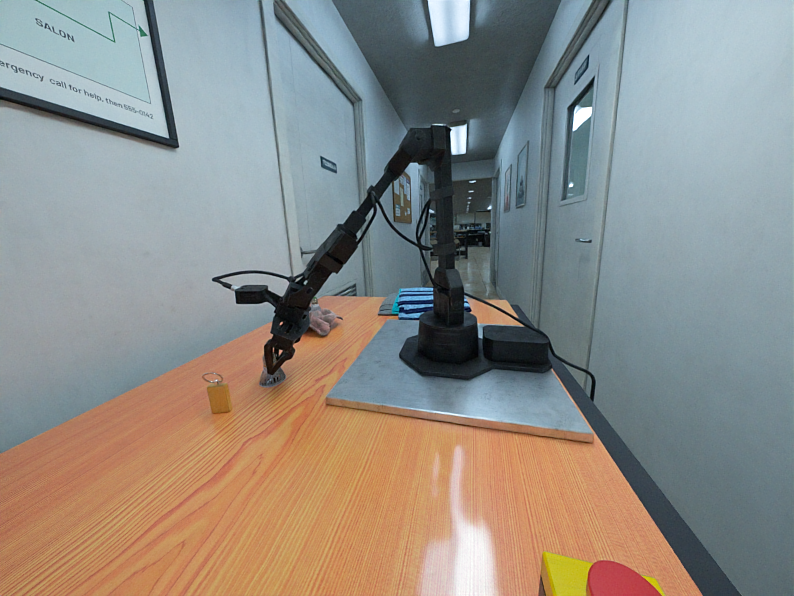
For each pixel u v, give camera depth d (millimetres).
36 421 448
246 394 467
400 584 204
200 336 734
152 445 357
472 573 209
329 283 1548
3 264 414
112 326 547
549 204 1852
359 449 336
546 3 1509
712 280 575
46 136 456
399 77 2180
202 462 326
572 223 1456
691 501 618
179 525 254
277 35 1095
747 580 491
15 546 240
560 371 500
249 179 897
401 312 849
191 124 703
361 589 202
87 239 509
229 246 823
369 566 216
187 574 216
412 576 209
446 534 237
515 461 308
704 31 595
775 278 456
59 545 240
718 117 562
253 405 435
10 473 319
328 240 463
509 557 218
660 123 732
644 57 797
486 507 259
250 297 448
